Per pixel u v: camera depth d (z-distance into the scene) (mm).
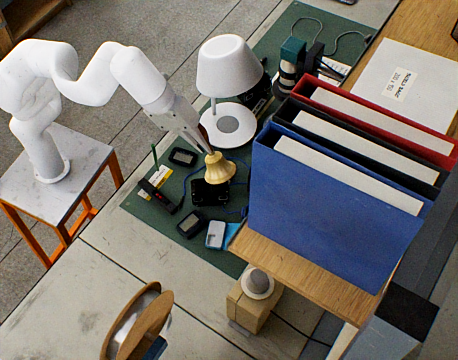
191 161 1680
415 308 674
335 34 1952
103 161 1860
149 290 1136
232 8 3414
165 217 1596
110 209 1634
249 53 1472
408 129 803
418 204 732
